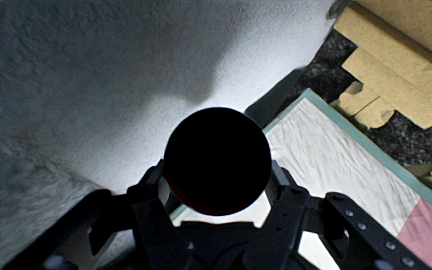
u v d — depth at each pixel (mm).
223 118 155
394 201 446
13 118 132
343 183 450
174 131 132
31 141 153
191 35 194
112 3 124
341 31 425
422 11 347
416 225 432
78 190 219
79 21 118
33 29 108
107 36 136
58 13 110
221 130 197
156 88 213
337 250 102
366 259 82
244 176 166
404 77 396
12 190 155
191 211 400
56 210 217
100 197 107
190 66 229
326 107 518
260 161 150
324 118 505
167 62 195
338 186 446
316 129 492
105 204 105
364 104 531
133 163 300
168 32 171
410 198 452
